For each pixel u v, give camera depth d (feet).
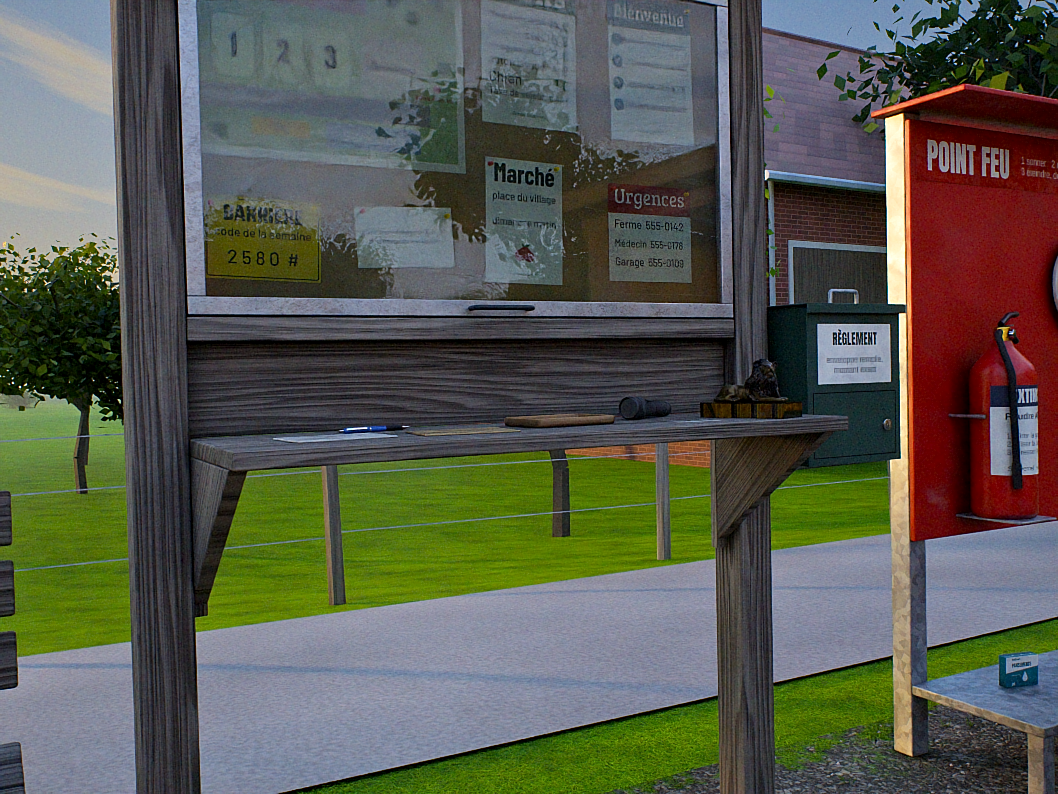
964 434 8.458
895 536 8.368
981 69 43.772
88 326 29.073
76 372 27.496
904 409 8.243
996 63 53.288
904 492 8.271
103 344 25.739
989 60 57.959
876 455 7.311
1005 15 49.268
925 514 8.242
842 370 7.134
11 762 4.683
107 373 28.789
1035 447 8.066
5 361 27.340
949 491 8.377
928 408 8.244
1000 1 55.141
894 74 57.448
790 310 7.106
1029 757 7.383
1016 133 9.027
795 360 7.079
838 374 7.116
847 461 7.173
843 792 7.645
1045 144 8.925
